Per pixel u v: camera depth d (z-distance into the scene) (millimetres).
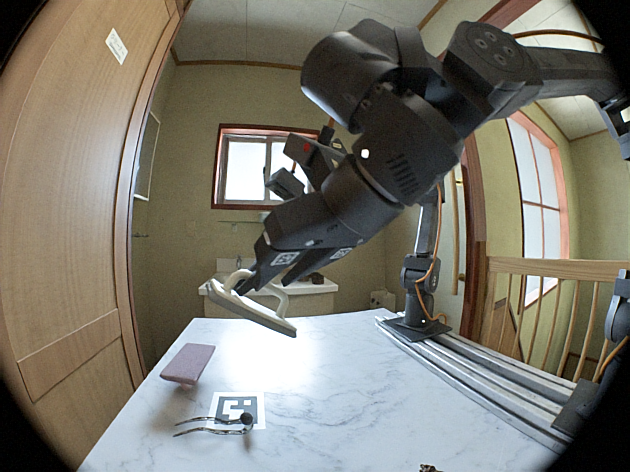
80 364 202
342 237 165
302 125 1496
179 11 456
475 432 151
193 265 1257
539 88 77
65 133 202
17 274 120
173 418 197
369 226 134
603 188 1229
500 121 982
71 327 209
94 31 184
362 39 109
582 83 71
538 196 1245
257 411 247
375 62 100
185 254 1250
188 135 1298
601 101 85
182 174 1276
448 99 106
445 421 190
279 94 1472
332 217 136
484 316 739
